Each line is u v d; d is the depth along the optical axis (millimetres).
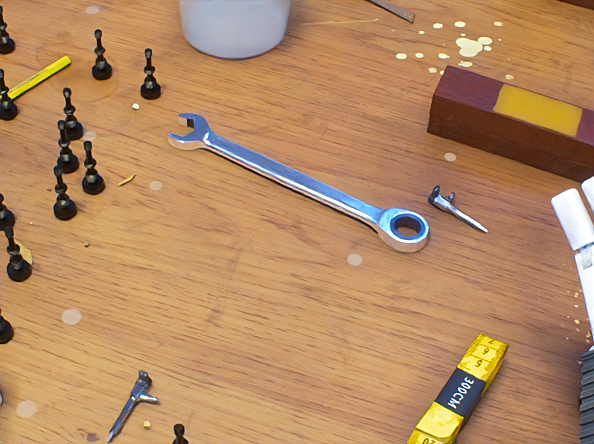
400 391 606
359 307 650
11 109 759
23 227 684
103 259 668
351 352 625
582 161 724
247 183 723
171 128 760
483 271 675
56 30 841
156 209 702
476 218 709
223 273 665
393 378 612
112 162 732
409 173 737
